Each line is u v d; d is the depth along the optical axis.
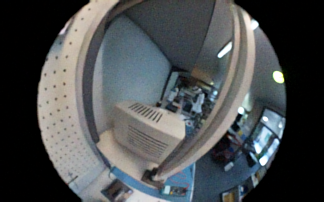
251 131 0.876
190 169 0.447
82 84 0.096
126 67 0.224
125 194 0.143
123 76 0.232
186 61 0.414
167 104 0.776
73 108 0.084
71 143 0.073
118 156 0.171
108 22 0.056
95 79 0.136
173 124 0.180
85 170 0.099
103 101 0.191
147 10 0.074
